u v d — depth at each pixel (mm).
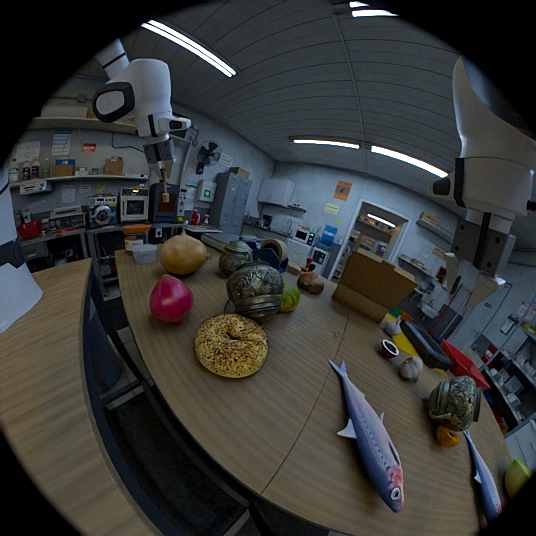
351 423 137
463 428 79
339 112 791
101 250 1100
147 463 312
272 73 420
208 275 396
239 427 122
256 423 131
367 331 382
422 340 357
